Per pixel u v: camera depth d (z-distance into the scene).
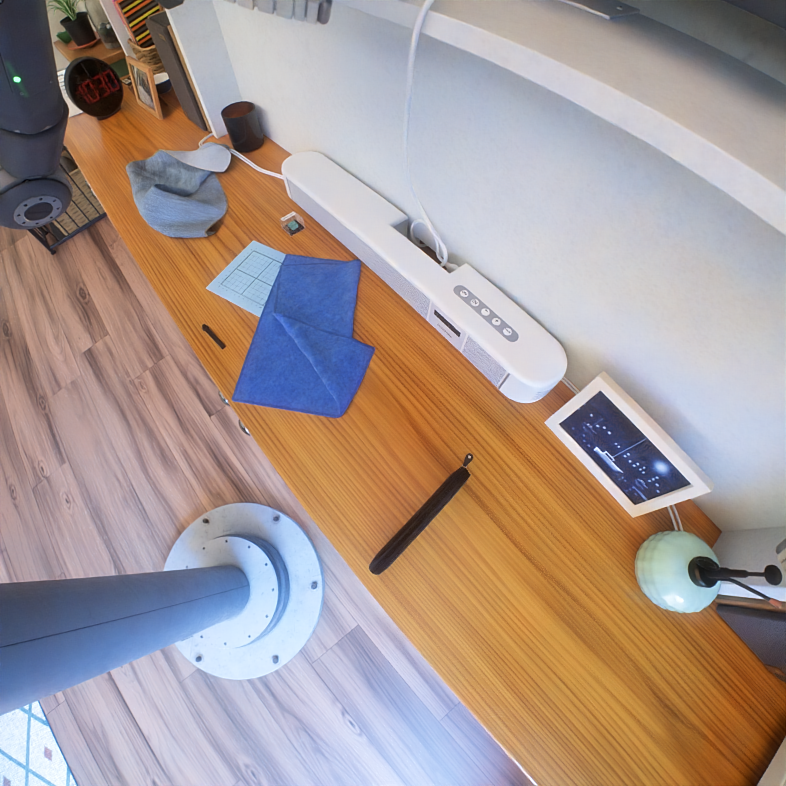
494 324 0.470
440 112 0.383
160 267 0.608
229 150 0.714
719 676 0.358
